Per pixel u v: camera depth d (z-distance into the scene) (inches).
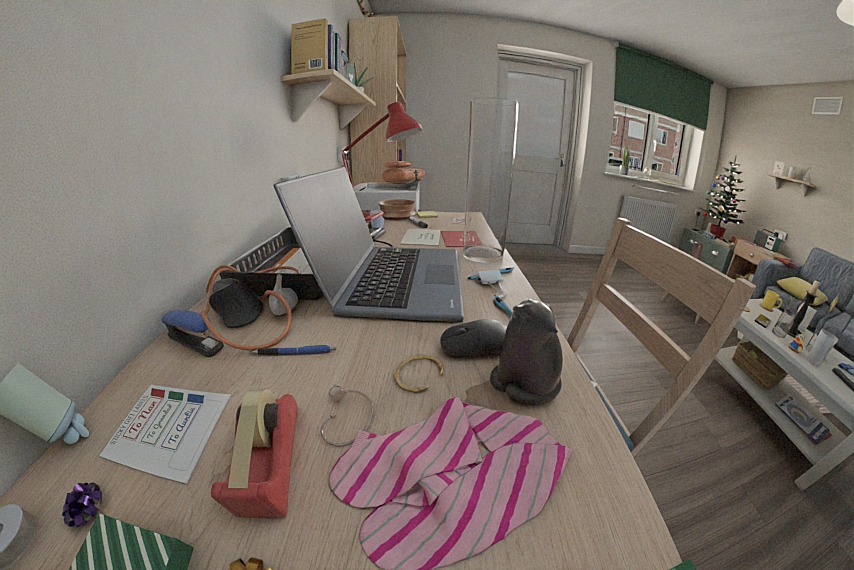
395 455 9.53
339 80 34.03
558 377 11.91
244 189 26.95
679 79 76.47
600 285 28.75
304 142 40.90
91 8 6.00
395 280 22.62
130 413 9.39
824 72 28.69
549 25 74.47
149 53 11.25
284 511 7.17
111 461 6.95
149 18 9.97
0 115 3.92
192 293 20.04
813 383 20.57
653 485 28.02
